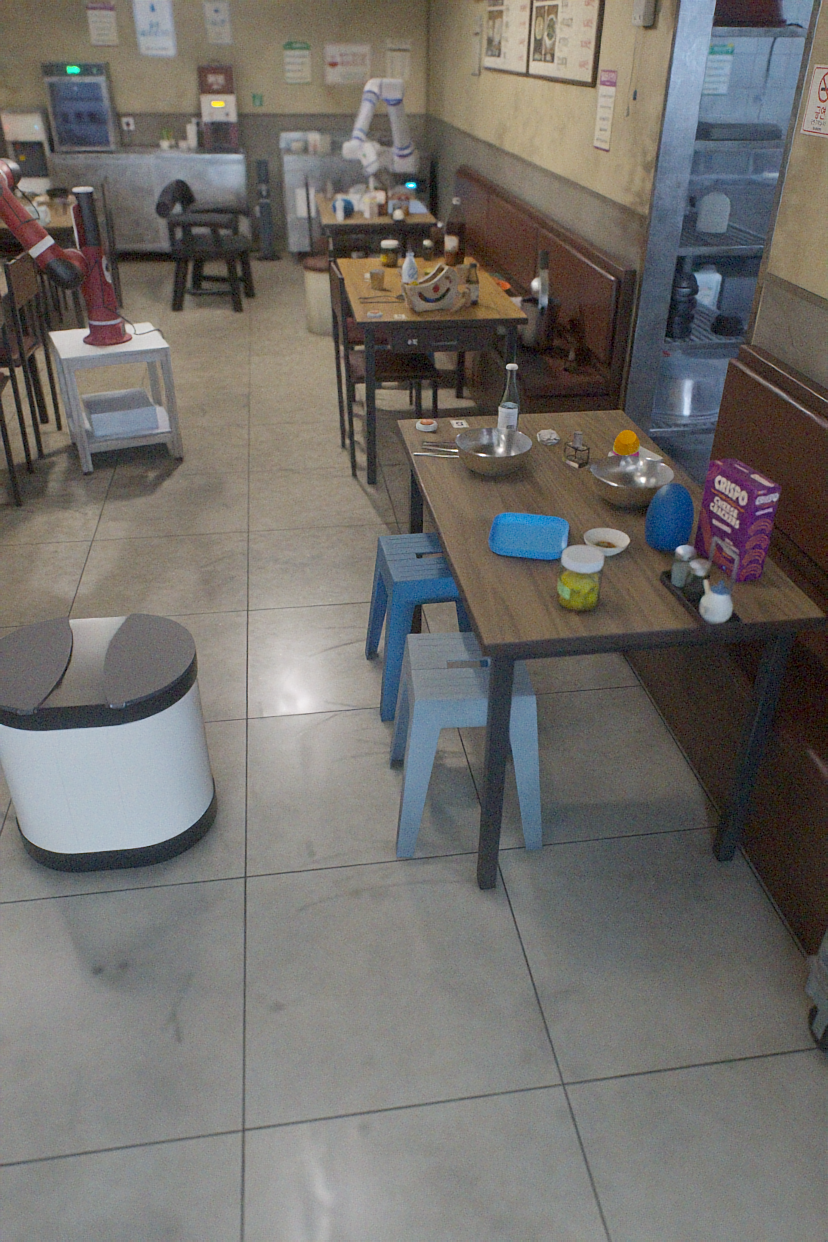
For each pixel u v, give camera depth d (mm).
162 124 7700
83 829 2102
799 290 2545
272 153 7938
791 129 2535
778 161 6665
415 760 2104
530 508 2221
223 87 7214
